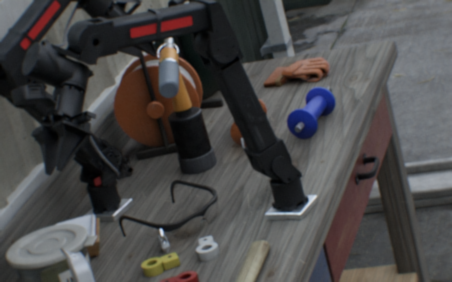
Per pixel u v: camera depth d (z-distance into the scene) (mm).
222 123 3227
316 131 2981
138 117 3109
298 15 7114
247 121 2528
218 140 3125
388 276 3664
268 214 2628
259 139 2548
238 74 2499
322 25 6832
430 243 4285
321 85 3304
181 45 3318
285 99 3274
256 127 2540
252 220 2654
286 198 2605
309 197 2651
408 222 3591
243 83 2507
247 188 2813
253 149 2566
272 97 3312
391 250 4307
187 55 3334
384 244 4360
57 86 2352
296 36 6767
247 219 2665
